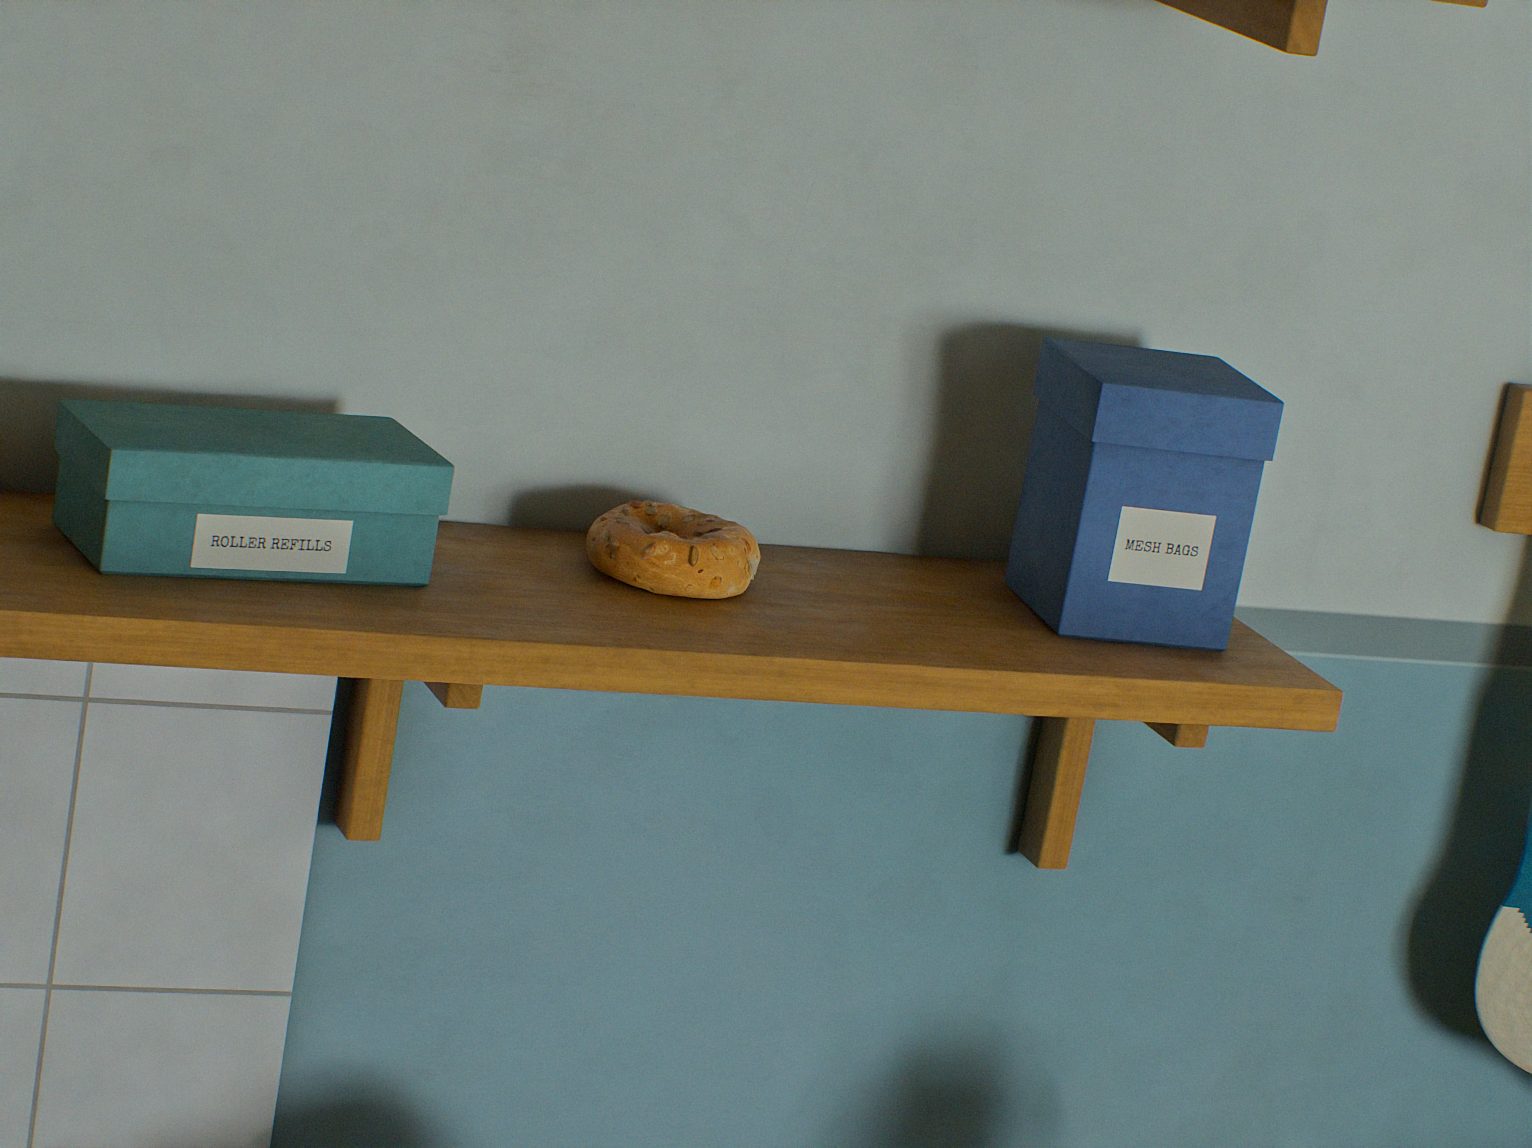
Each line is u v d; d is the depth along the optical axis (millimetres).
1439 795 2298
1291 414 2193
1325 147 2152
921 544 2140
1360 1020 2326
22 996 2033
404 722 2071
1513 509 2236
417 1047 2128
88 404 1899
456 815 2096
